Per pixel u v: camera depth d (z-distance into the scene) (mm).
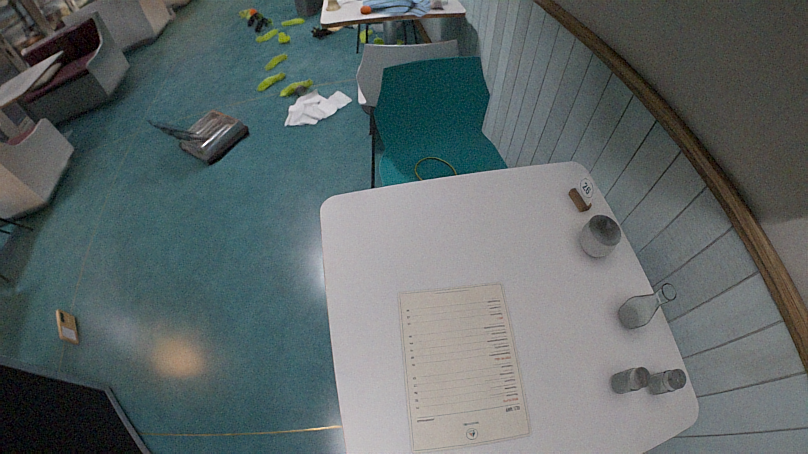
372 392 536
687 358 571
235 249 1543
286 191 1722
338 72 2329
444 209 726
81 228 1656
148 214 1684
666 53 500
